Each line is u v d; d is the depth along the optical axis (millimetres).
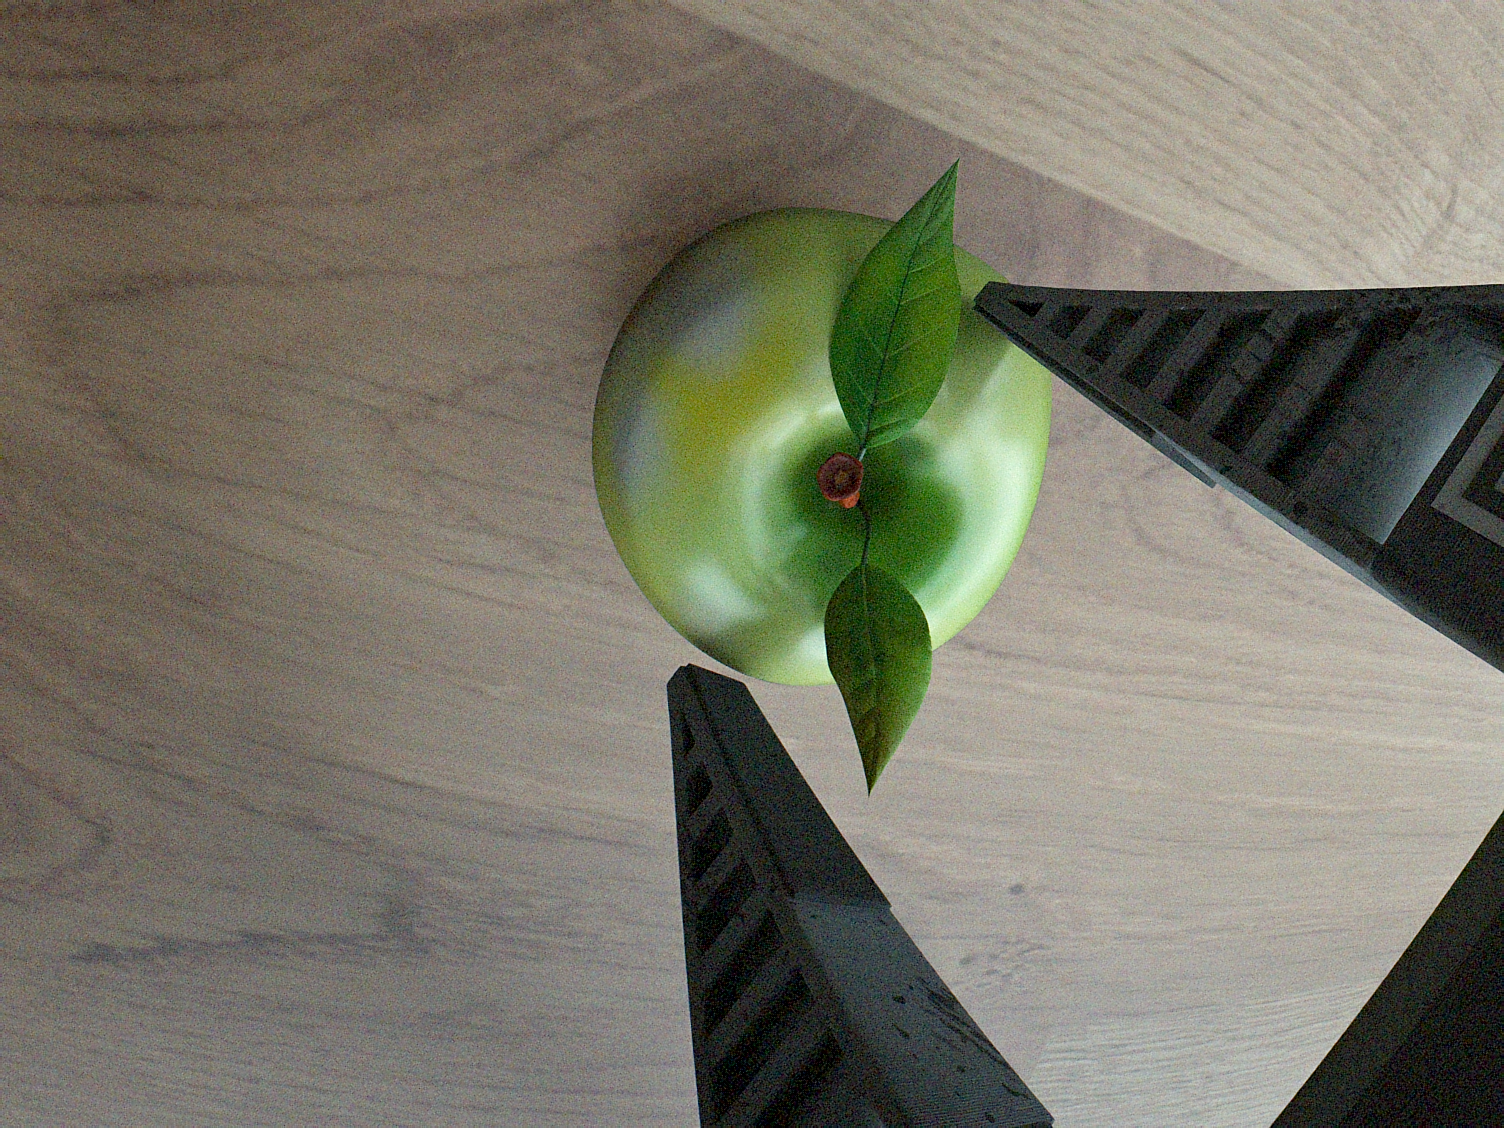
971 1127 76
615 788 176
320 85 137
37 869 106
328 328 141
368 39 141
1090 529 237
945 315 133
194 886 125
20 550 108
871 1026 82
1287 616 277
